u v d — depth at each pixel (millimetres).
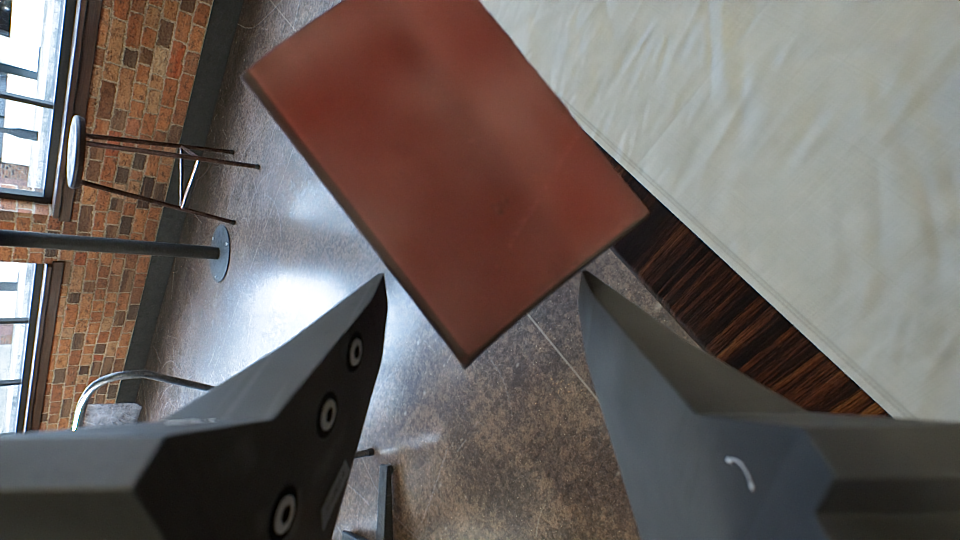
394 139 101
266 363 87
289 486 79
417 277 99
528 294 100
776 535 57
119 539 52
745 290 249
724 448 67
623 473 104
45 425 4253
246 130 2877
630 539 1103
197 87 3163
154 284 3910
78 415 1559
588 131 318
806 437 52
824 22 229
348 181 100
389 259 99
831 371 223
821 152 228
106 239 2691
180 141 3320
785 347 236
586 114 319
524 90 105
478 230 101
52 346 3812
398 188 100
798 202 234
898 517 50
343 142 101
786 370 235
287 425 77
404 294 1733
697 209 267
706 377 81
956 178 196
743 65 253
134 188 3369
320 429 88
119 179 3284
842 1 225
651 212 286
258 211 2700
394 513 1722
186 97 3172
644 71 292
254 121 2794
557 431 1253
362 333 106
